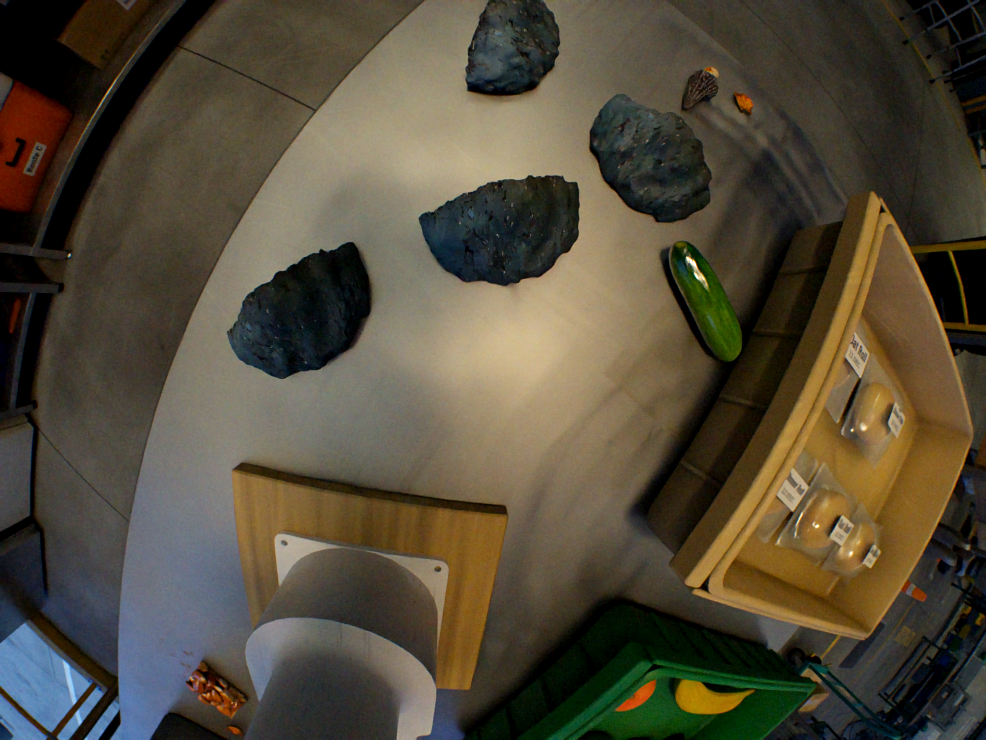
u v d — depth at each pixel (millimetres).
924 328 206
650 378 257
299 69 874
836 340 168
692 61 226
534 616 276
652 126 196
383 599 188
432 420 240
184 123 831
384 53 197
